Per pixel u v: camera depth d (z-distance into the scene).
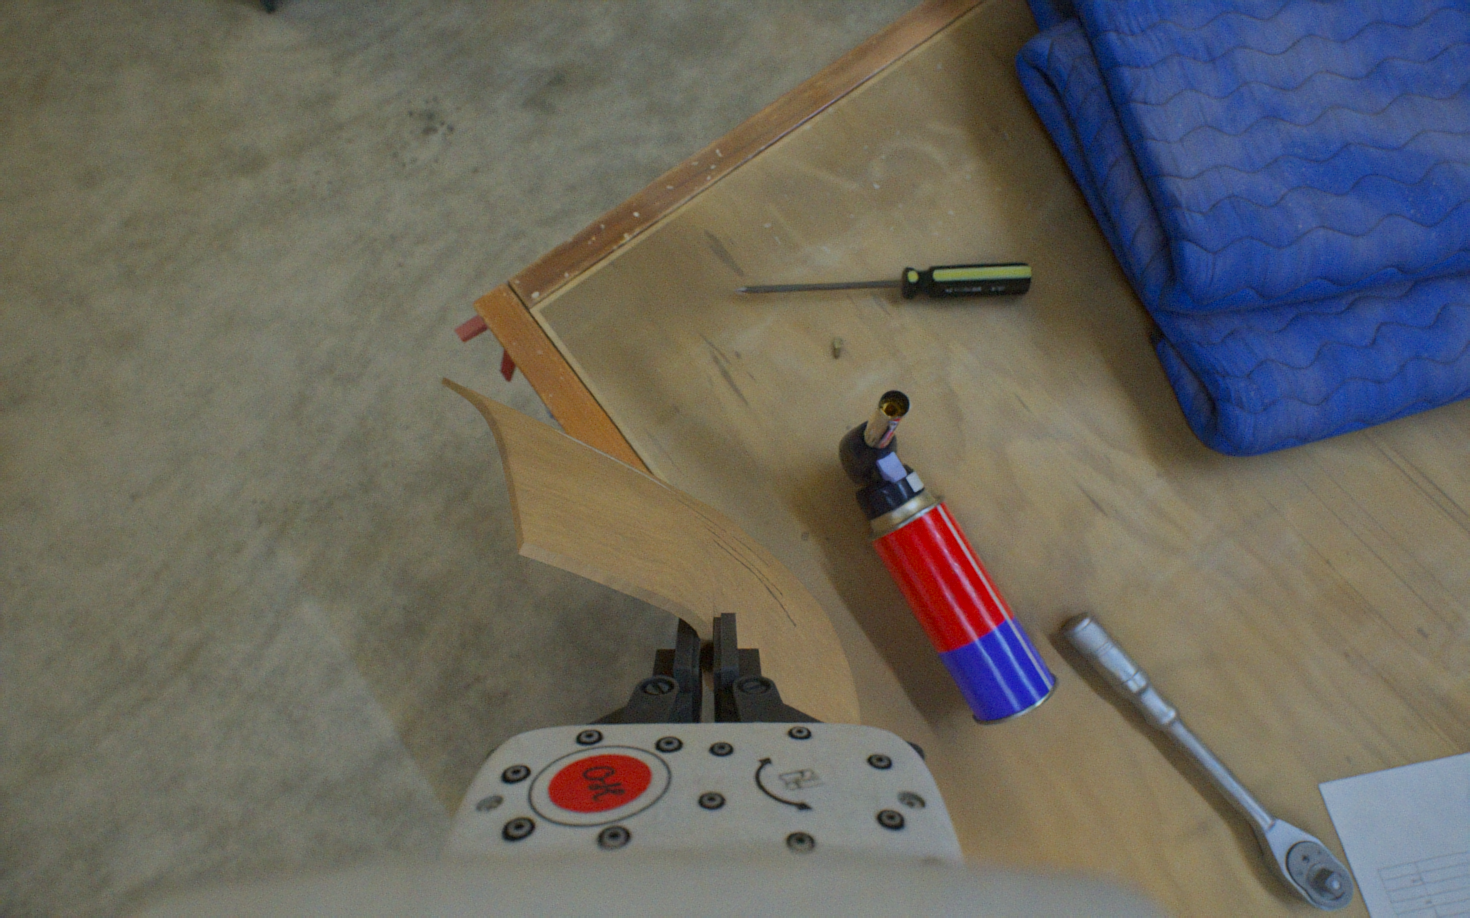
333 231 1.761
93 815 1.474
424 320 1.704
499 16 1.892
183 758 1.495
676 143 1.797
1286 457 0.639
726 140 0.721
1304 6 0.584
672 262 0.693
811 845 0.132
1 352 1.705
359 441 1.640
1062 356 0.664
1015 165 0.709
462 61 1.863
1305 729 0.589
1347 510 0.628
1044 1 0.720
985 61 0.736
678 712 0.206
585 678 1.516
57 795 1.484
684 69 1.845
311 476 1.624
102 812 1.475
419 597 1.560
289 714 1.510
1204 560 0.621
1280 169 0.552
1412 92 0.568
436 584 1.565
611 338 0.676
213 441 1.647
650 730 0.174
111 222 1.777
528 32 1.879
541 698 1.509
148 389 1.678
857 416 0.655
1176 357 0.637
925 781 0.155
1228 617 0.610
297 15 1.904
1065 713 0.595
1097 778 0.584
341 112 1.836
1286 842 0.552
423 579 1.568
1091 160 0.617
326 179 1.793
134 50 1.887
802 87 0.733
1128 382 0.658
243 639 1.546
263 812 1.468
